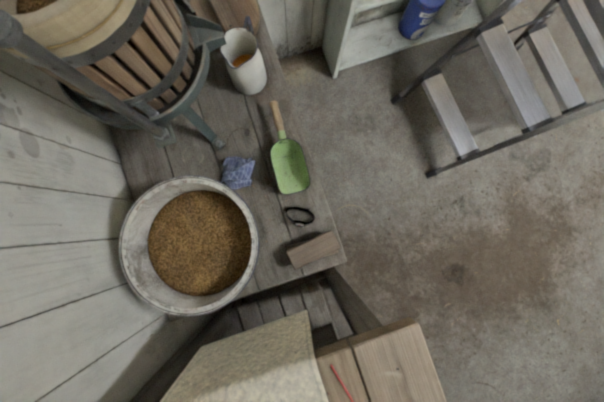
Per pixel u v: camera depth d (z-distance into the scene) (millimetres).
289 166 776
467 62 1318
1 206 427
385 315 1243
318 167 1284
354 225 1268
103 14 348
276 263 760
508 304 1249
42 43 343
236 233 651
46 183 522
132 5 374
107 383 509
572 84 1106
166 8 465
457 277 1255
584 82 1314
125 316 610
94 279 559
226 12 748
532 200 1278
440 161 1288
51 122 584
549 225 1272
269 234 765
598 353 1237
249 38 669
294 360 415
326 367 405
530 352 1236
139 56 442
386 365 406
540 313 1247
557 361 1234
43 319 433
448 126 1094
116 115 575
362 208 1273
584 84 1314
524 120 864
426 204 1275
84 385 464
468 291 1251
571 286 1255
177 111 564
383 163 1286
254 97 789
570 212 1276
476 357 1234
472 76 1314
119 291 617
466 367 1231
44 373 409
